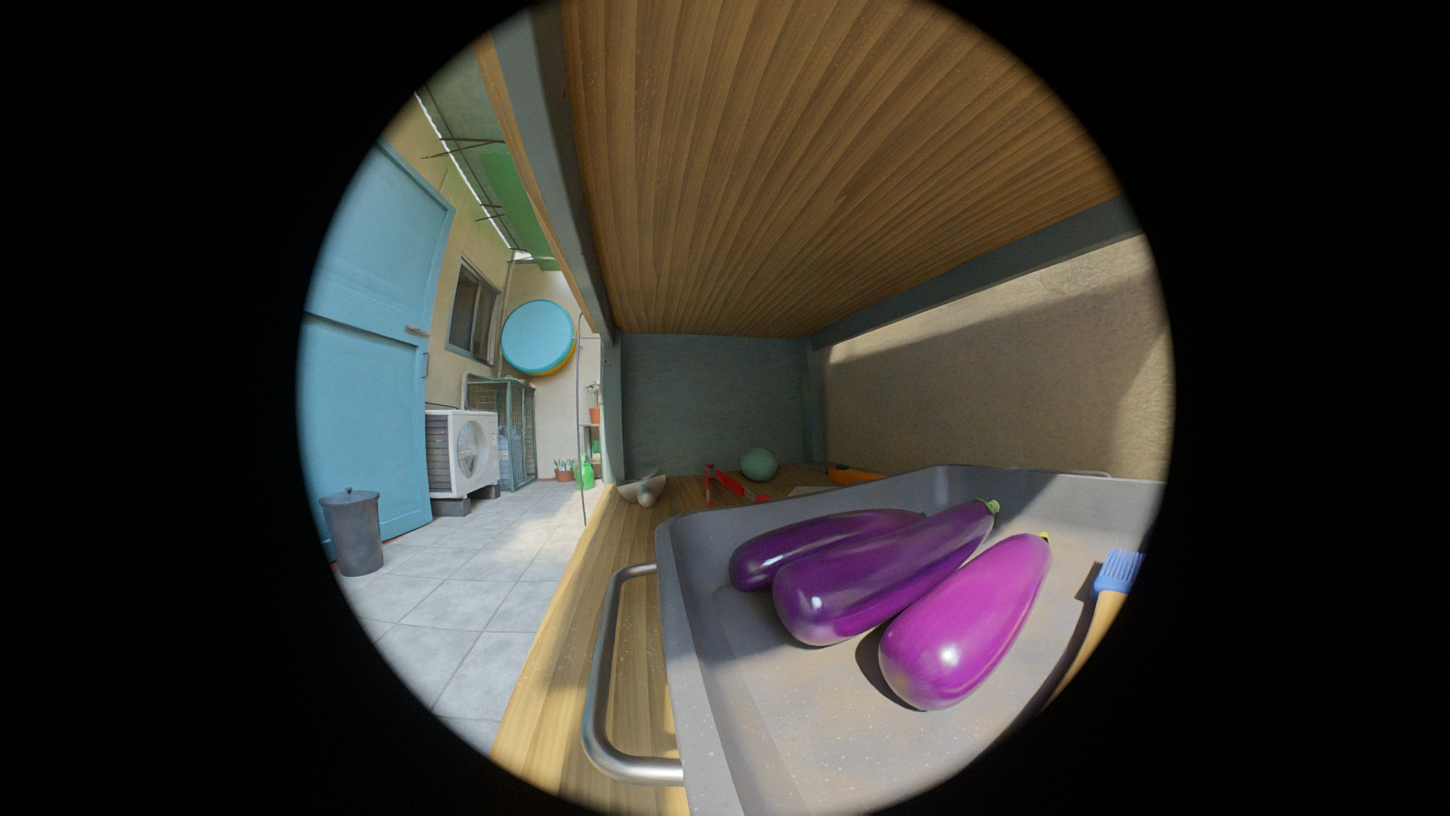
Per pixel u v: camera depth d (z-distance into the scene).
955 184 0.176
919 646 0.072
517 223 1.821
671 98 0.120
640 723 0.072
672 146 0.157
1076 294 0.200
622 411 0.536
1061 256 0.188
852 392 0.597
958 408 0.364
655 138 0.148
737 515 0.206
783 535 0.170
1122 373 0.162
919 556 0.130
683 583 0.129
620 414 0.520
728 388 0.651
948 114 0.116
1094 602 0.075
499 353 2.528
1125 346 0.157
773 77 0.110
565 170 0.131
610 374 0.520
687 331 0.599
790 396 0.701
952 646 0.066
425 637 0.416
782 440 0.684
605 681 0.054
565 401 2.786
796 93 0.120
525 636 0.540
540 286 2.764
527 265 2.720
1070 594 0.089
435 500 1.277
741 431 0.653
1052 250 0.196
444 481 1.274
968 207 0.200
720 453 0.632
